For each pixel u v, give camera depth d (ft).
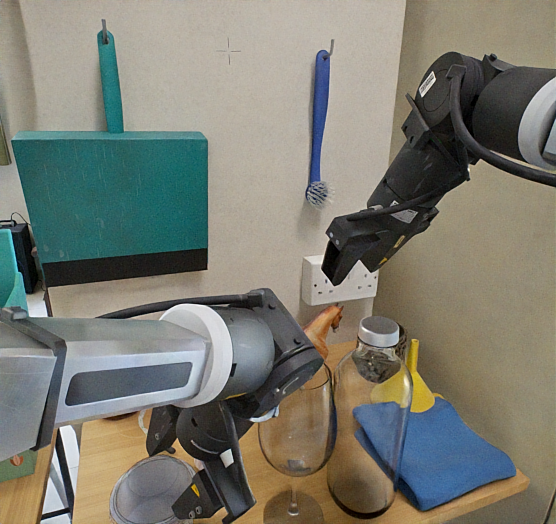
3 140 9.496
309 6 2.024
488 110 0.899
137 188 1.877
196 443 1.119
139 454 1.856
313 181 2.293
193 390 0.690
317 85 2.100
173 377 0.643
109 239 1.950
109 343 0.544
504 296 1.944
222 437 1.082
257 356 0.801
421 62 2.305
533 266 1.787
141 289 2.194
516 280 1.874
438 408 2.035
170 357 0.627
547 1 1.615
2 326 0.476
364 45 2.187
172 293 2.264
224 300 0.940
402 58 2.452
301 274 2.520
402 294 2.687
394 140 2.602
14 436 0.430
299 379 0.968
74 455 5.382
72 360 0.488
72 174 1.752
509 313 1.928
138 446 1.901
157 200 1.937
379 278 2.921
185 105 1.973
